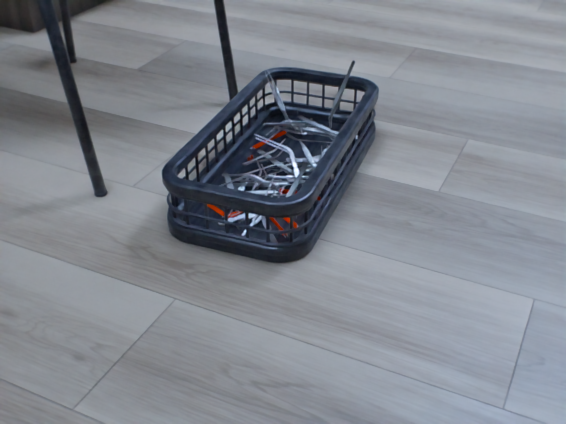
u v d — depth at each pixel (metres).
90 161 1.191
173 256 1.089
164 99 1.563
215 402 0.850
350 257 1.091
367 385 0.875
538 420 0.832
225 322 0.967
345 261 1.083
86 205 1.206
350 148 1.364
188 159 1.135
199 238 1.100
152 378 0.881
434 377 0.887
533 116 1.510
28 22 1.892
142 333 0.948
